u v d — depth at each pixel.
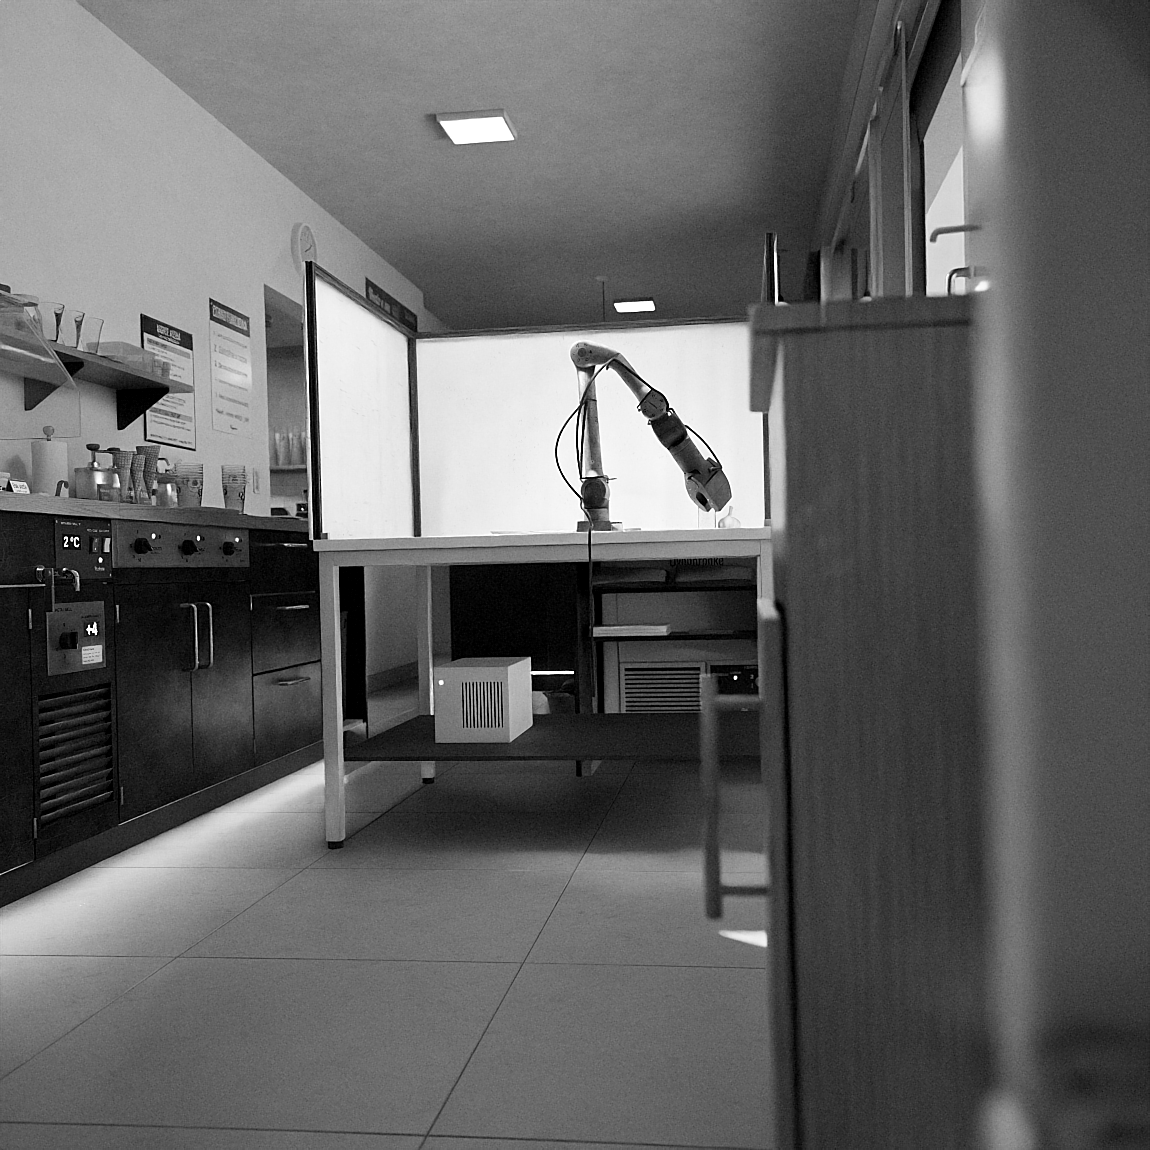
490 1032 1.867
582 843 3.119
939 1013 0.774
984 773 0.769
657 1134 1.522
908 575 0.774
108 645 2.956
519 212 6.754
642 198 6.556
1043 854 0.234
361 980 2.120
